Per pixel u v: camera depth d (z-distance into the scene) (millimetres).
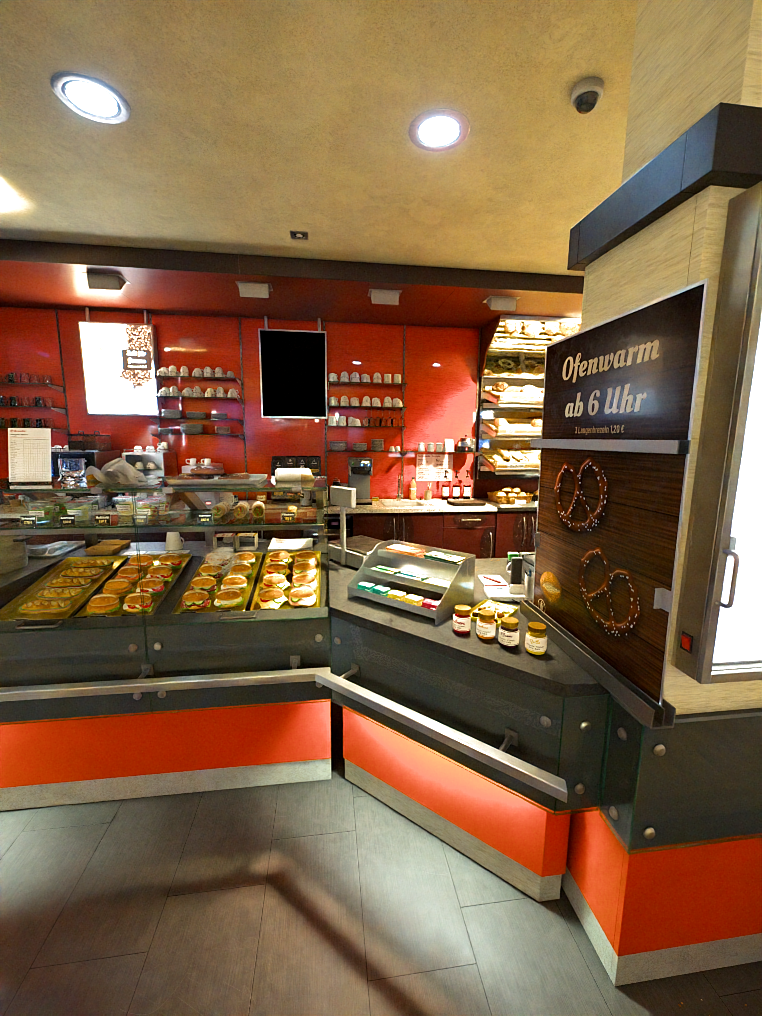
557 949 1364
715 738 1148
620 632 1181
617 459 1173
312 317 4376
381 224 2725
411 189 2339
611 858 1260
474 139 1944
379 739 1843
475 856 1641
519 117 1809
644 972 1280
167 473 4195
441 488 4978
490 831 1562
